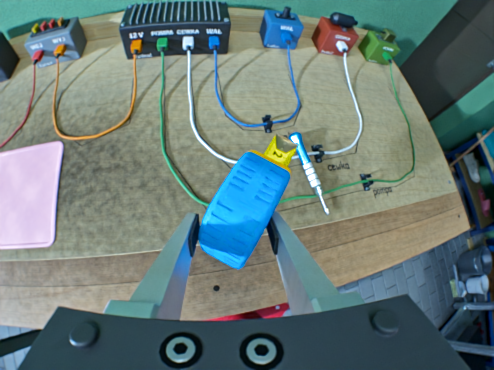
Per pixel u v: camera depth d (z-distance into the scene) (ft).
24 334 1.239
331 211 1.118
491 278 4.337
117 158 0.968
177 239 0.356
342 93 1.461
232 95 1.239
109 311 0.174
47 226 0.772
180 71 1.227
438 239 1.275
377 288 4.047
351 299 0.211
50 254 0.742
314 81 1.438
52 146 0.894
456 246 4.929
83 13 1.087
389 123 1.475
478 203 5.136
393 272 4.257
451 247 4.871
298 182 1.134
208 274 0.926
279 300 0.949
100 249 0.815
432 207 1.355
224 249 0.416
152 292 0.226
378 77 1.664
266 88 1.314
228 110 1.196
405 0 1.429
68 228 0.804
